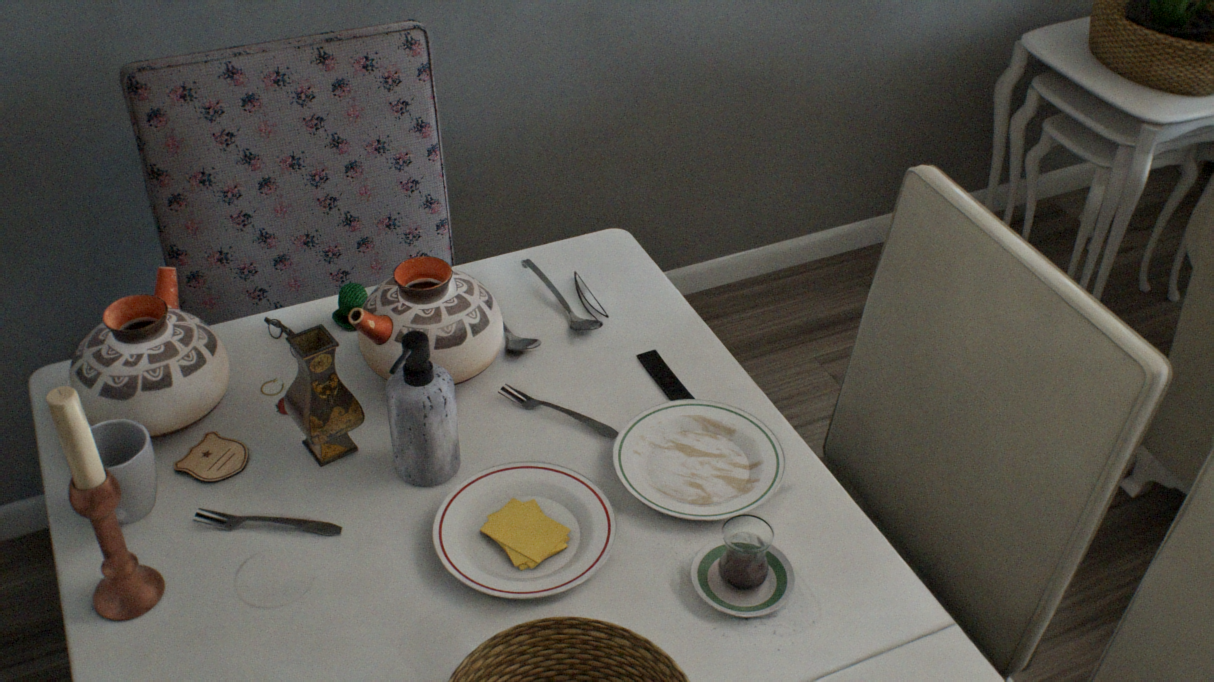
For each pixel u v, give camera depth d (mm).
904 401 1771
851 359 1892
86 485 1236
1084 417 1461
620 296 1804
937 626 1351
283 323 1741
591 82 2620
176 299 1589
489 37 2456
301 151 2033
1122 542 2469
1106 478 1463
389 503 1476
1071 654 2254
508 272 1846
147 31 2166
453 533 1417
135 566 1328
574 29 2528
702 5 2627
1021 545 1590
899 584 1394
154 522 1446
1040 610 1591
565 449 1553
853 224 3211
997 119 2993
